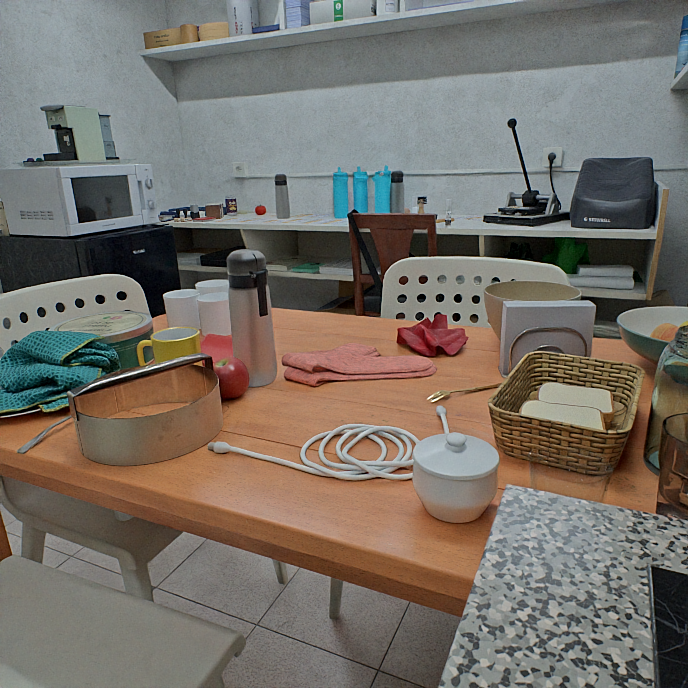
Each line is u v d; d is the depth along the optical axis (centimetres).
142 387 90.1
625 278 232.9
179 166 352.7
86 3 280.7
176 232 356.6
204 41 295.2
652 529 33.0
